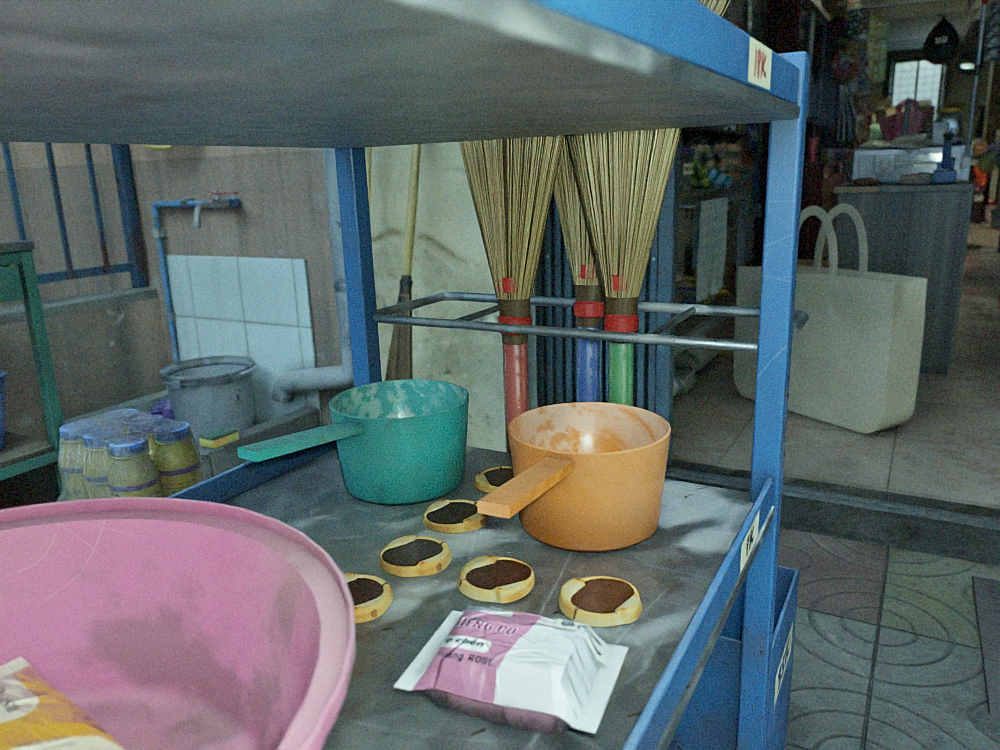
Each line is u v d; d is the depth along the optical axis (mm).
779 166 610
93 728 339
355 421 683
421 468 695
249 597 420
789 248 620
